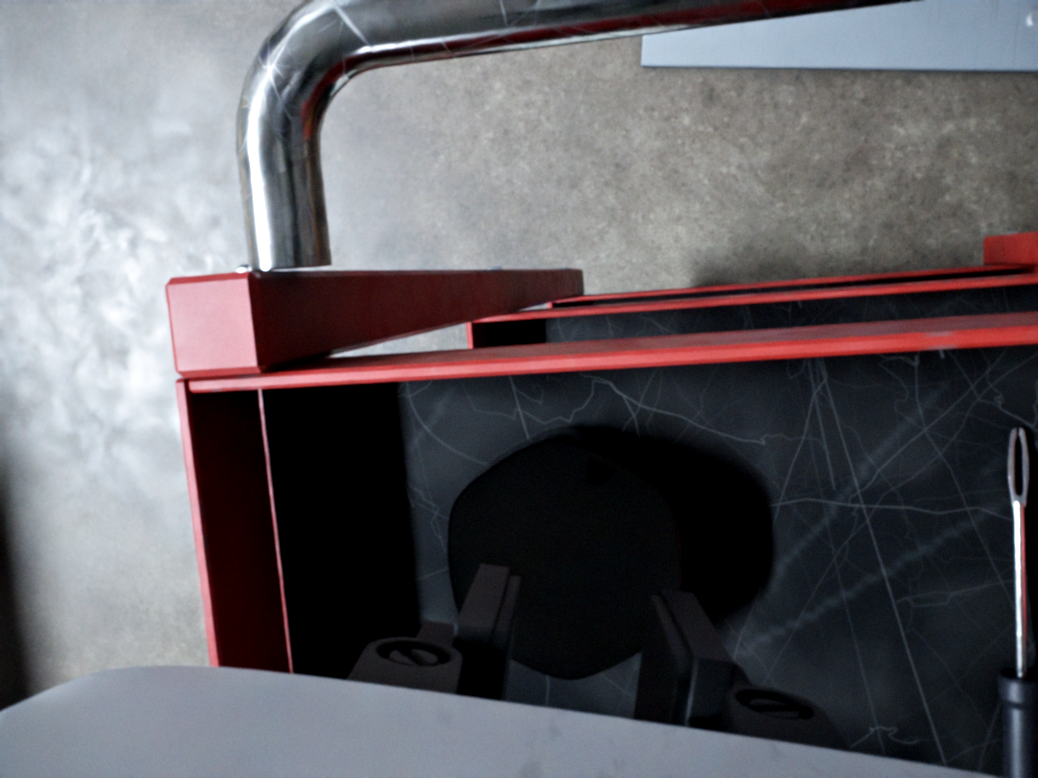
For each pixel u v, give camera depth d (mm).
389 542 279
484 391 267
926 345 206
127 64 1139
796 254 1030
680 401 258
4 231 1200
